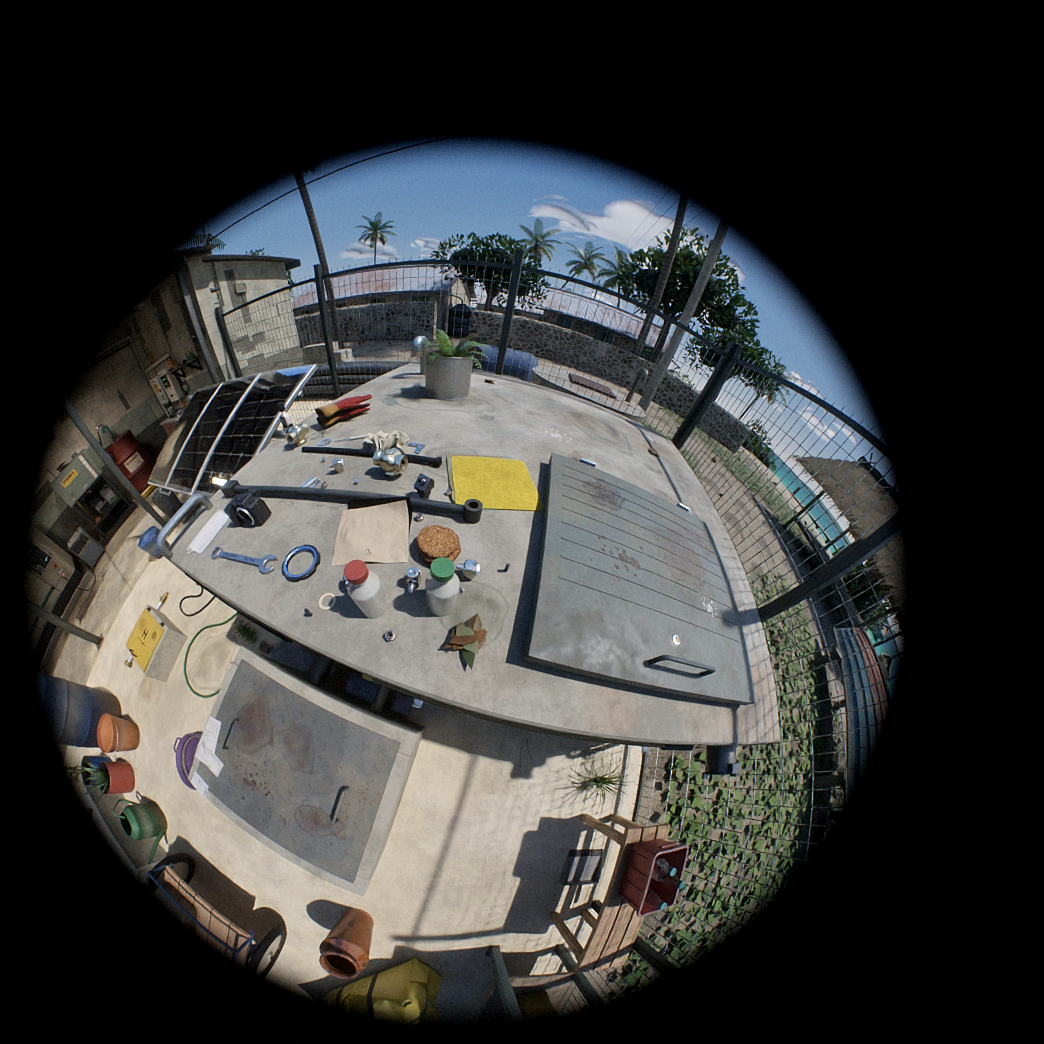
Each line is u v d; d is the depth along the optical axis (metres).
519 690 0.411
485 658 0.436
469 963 0.397
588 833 0.872
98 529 1.157
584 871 0.739
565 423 1.051
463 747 1.118
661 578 0.523
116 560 1.264
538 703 0.401
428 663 0.421
